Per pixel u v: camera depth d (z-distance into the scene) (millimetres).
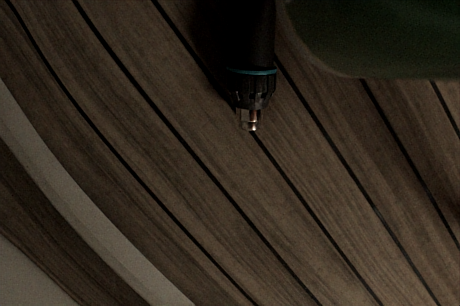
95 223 336
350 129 336
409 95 333
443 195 370
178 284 361
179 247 348
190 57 299
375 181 355
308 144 334
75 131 303
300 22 83
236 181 336
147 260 355
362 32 60
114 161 315
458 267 402
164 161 321
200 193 334
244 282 369
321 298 388
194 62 300
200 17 290
